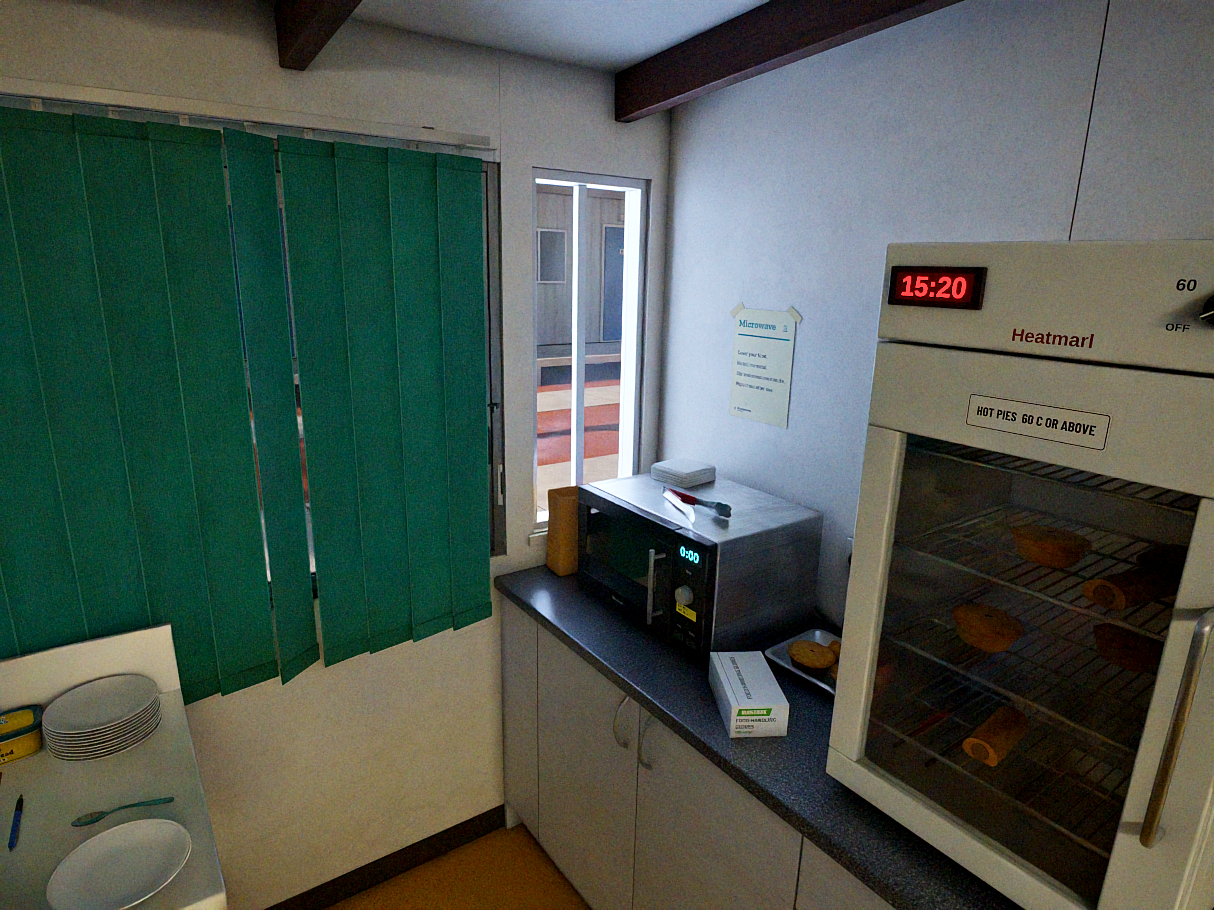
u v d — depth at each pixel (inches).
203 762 67.04
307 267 59.83
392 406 67.07
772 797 48.05
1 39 48.26
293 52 54.86
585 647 66.30
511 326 75.62
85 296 51.90
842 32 53.47
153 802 45.64
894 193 60.24
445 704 81.33
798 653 62.42
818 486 70.98
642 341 87.12
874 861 42.63
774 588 66.49
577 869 75.24
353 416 64.54
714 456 82.77
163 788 47.22
